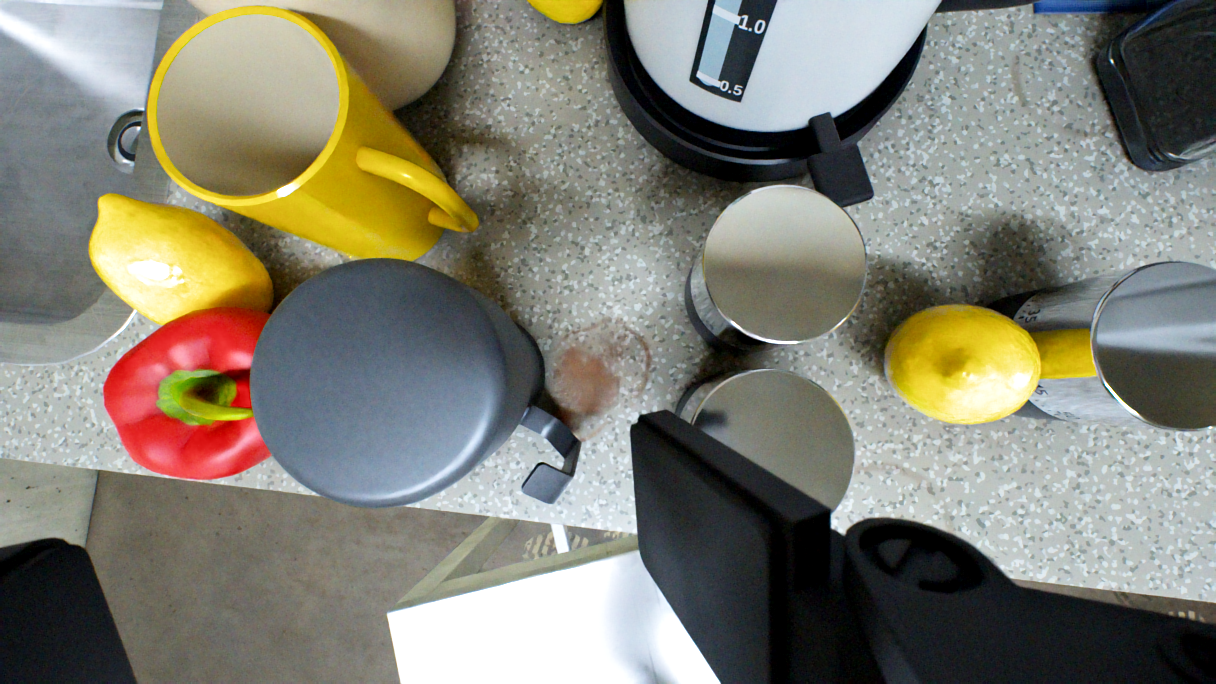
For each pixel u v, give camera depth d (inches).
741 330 6.76
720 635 2.11
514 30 10.11
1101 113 9.34
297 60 7.20
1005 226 9.27
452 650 14.14
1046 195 9.27
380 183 7.23
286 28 6.51
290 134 8.35
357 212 7.24
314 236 7.48
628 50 9.01
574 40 10.02
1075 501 8.82
